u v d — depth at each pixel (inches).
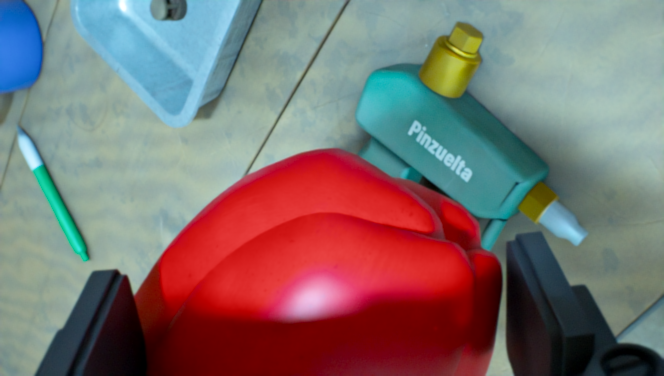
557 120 14.98
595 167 14.74
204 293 5.95
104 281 6.13
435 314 5.52
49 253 27.91
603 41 14.03
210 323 5.72
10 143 27.78
